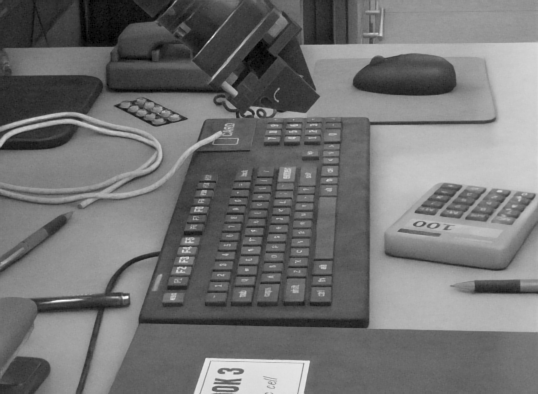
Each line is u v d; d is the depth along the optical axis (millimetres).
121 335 1068
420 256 1168
